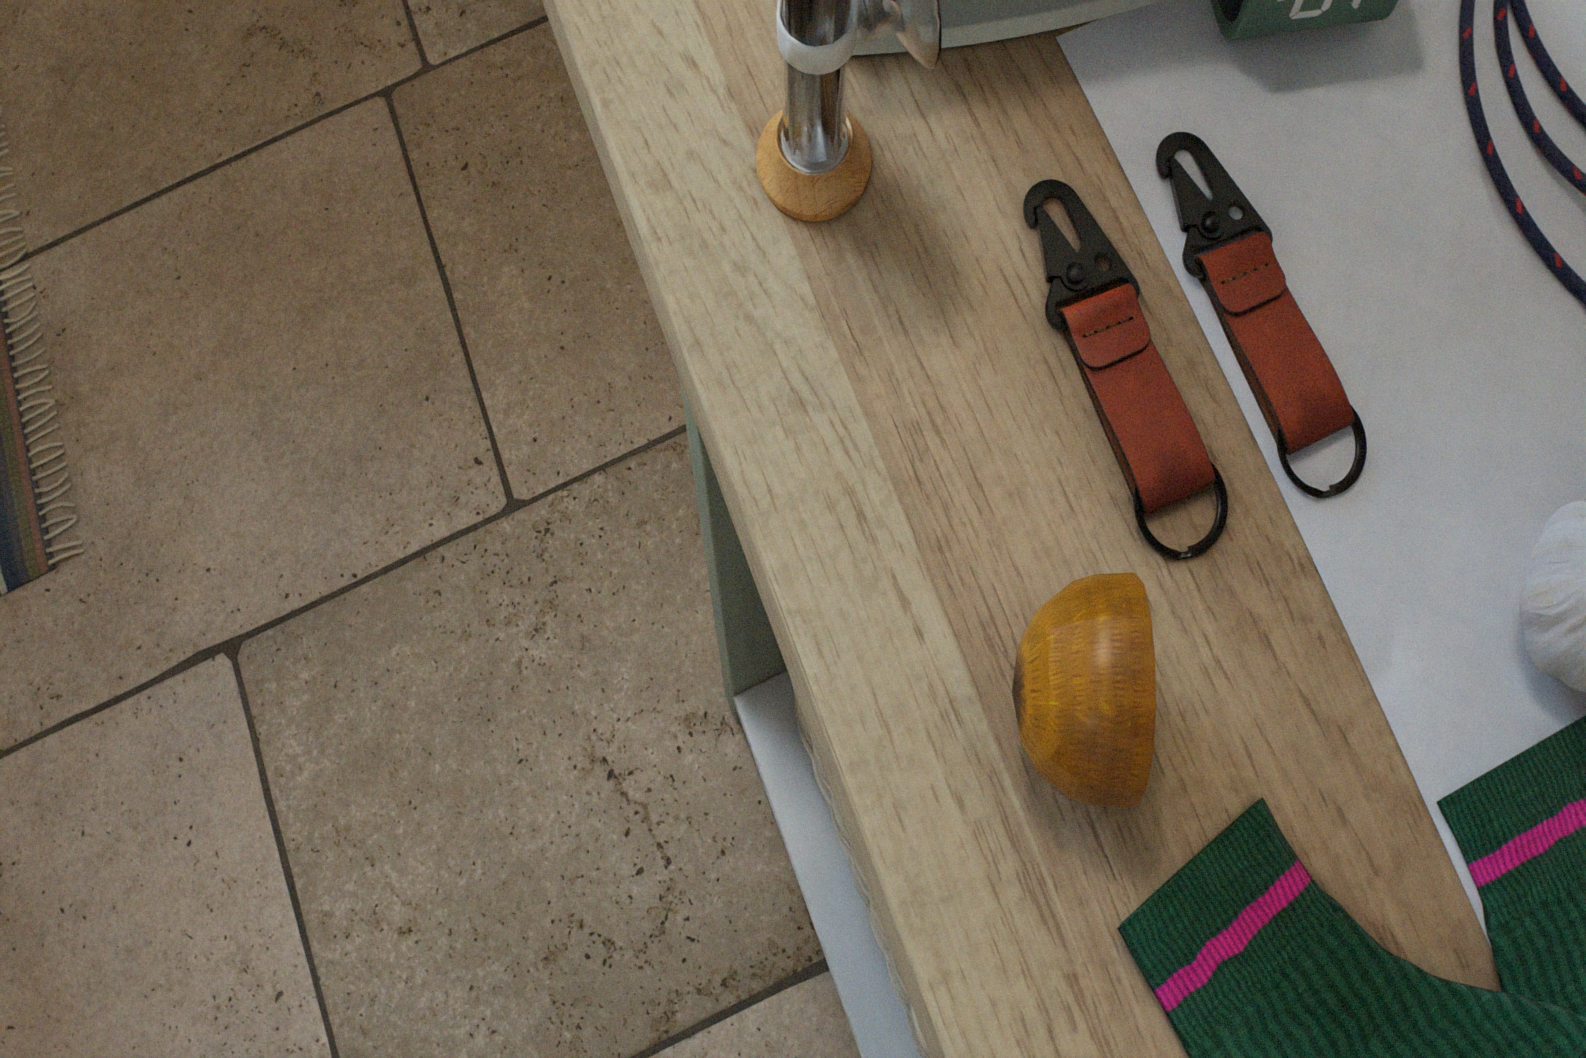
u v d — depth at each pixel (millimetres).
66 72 1557
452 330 1452
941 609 435
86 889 1286
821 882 1196
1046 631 386
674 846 1296
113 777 1317
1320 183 478
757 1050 1242
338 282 1470
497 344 1446
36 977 1261
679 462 1406
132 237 1491
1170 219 474
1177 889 404
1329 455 448
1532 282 466
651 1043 1245
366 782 1315
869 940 1181
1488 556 438
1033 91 490
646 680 1342
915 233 473
